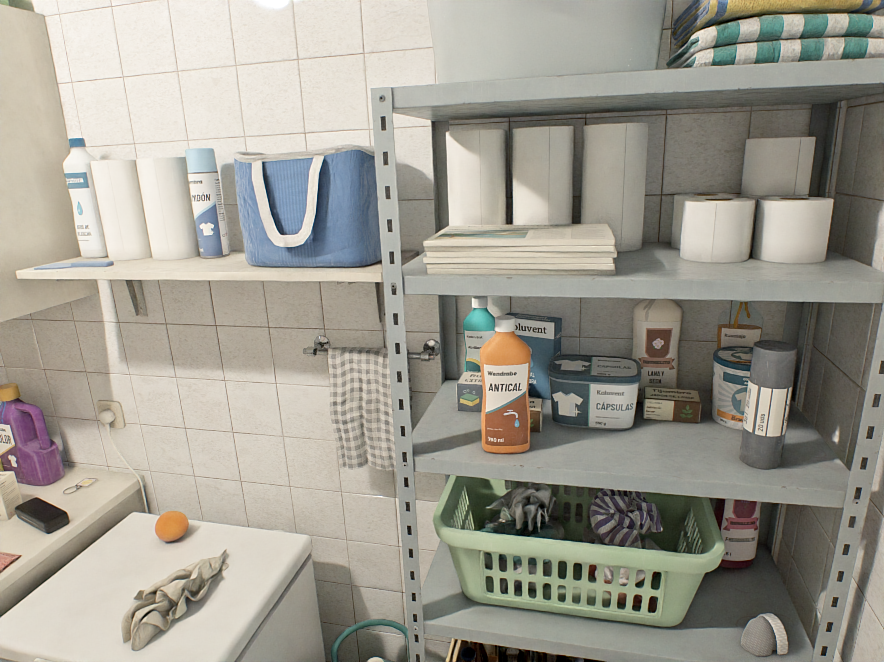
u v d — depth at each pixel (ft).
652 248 3.583
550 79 2.593
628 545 3.604
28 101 4.347
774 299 2.643
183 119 4.432
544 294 2.886
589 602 3.775
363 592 5.395
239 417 5.136
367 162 3.560
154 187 4.174
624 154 3.341
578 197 3.931
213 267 3.935
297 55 4.092
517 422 3.256
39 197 4.477
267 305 4.737
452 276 2.977
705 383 4.095
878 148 3.010
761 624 3.342
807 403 3.885
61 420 5.662
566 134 3.448
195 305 4.900
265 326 4.803
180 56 4.288
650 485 3.051
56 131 4.598
